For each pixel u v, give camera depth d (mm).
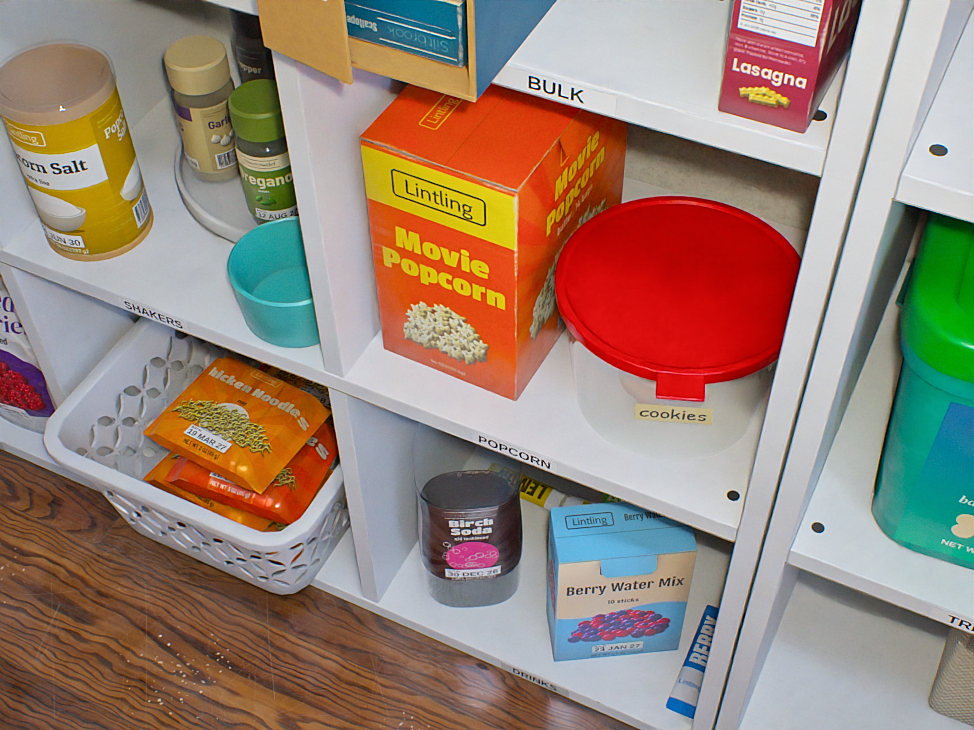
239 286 869
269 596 1127
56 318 1053
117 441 1197
